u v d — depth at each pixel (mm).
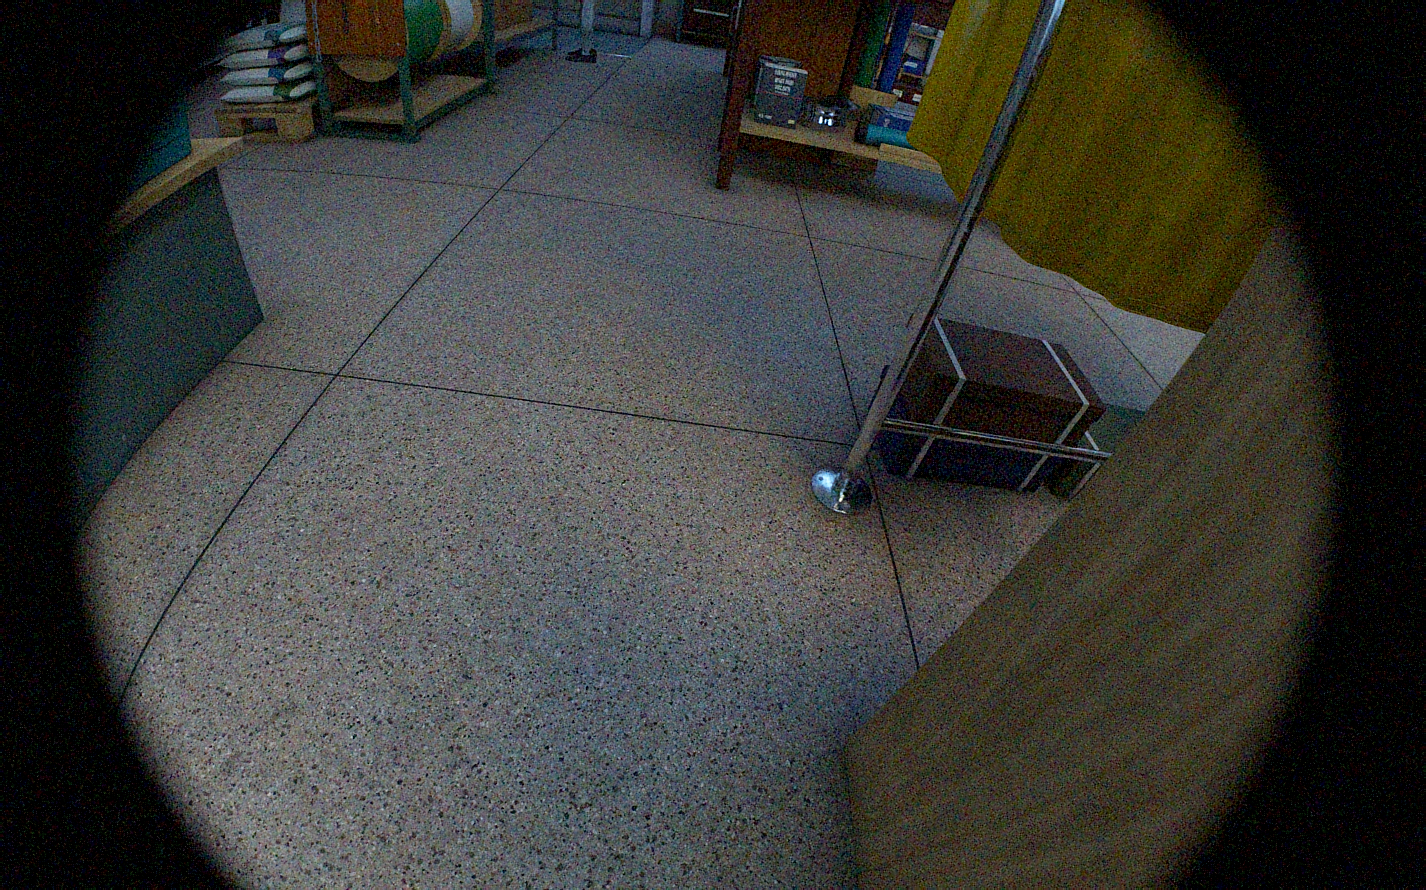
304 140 1837
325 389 950
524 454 915
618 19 4764
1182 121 466
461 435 923
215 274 905
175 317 826
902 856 473
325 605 674
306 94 1826
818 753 645
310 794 521
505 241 1447
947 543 918
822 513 923
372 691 611
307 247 1297
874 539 900
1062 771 310
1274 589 201
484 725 609
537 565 770
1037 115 628
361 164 1731
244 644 616
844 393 1182
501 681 648
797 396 1148
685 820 573
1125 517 297
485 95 2558
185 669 577
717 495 916
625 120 2505
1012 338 1003
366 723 585
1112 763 274
